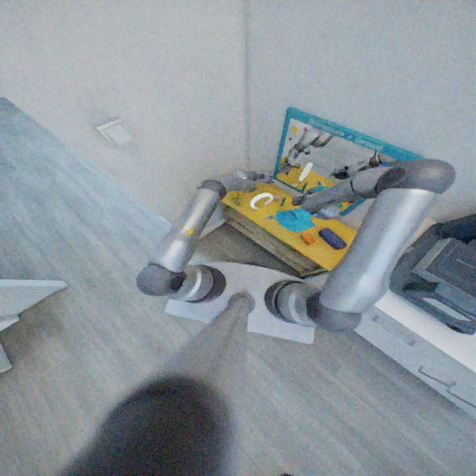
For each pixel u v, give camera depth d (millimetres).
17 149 2191
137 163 648
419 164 262
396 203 280
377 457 919
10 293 1112
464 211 541
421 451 924
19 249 1544
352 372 1084
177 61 488
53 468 935
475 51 320
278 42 499
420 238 574
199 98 604
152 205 868
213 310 549
